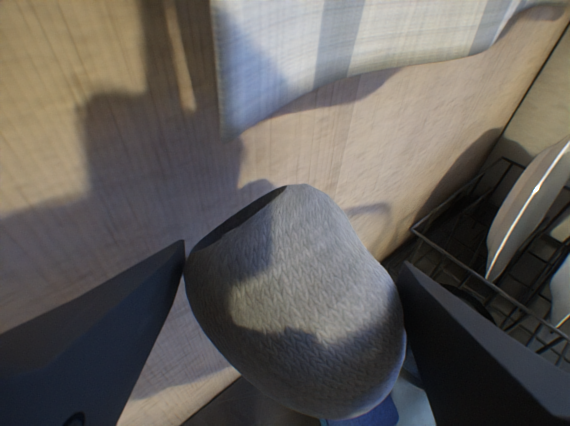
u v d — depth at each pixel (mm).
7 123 80
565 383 61
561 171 369
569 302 266
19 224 97
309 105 151
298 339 84
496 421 65
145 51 91
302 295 83
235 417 293
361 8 67
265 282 83
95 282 129
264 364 87
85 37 81
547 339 354
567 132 388
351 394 94
